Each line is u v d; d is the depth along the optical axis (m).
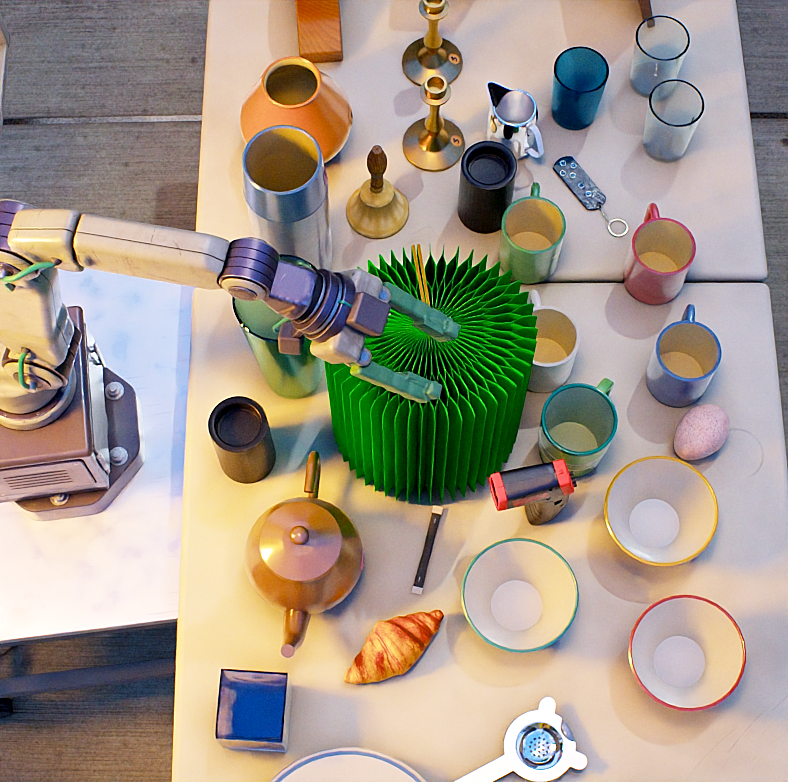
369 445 1.739
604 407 1.797
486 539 1.834
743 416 1.886
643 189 2.001
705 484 1.792
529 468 1.706
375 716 1.759
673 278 1.865
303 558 1.698
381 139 2.033
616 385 1.903
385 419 1.608
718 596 1.804
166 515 2.034
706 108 2.045
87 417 1.858
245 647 1.791
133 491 2.046
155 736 2.485
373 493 1.857
